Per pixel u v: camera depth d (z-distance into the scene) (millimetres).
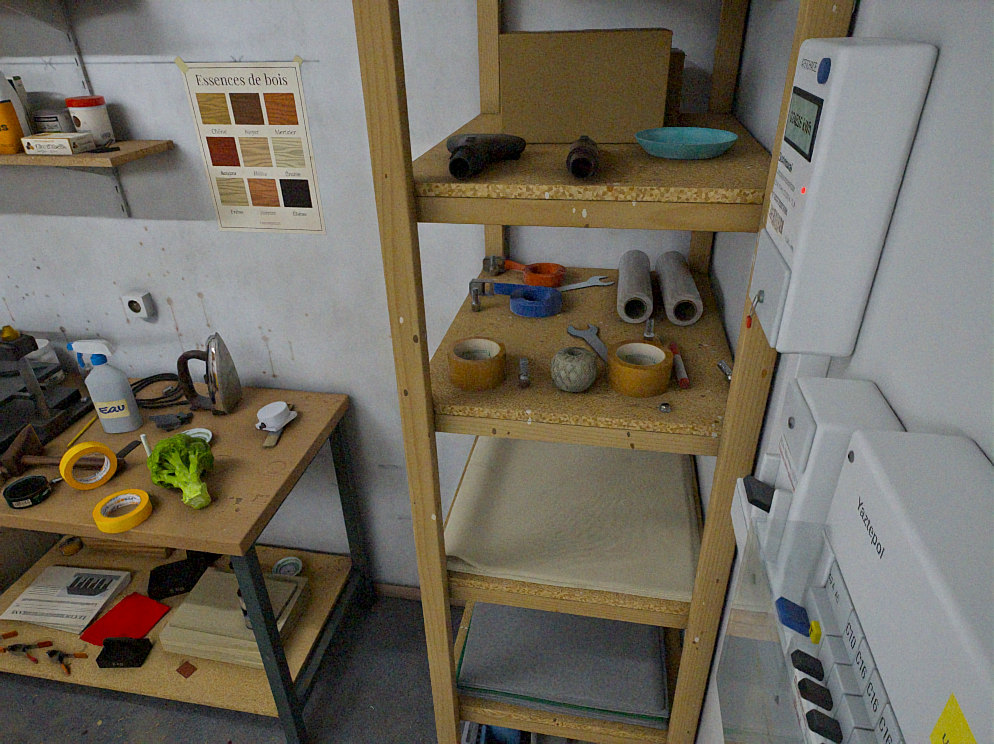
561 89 997
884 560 313
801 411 459
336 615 1984
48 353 1905
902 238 458
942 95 415
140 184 1665
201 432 1669
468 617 1556
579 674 1348
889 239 479
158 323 1875
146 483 1515
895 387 452
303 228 1641
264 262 1711
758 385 838
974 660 237
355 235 1624
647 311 1208
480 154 836
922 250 427
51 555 2211
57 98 1591
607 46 962
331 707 1912
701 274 1442
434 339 1731
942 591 263
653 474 1411
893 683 296
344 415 1916
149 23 1462
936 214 412
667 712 1283
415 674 2000
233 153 1576
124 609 1994
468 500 1318
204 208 1665
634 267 1303
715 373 1053
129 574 2106
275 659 1570
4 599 2048
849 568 355
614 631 1438
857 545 346
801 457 453
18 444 1544
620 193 785
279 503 1492
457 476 1952
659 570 1170
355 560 2117
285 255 1689
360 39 721
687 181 796
